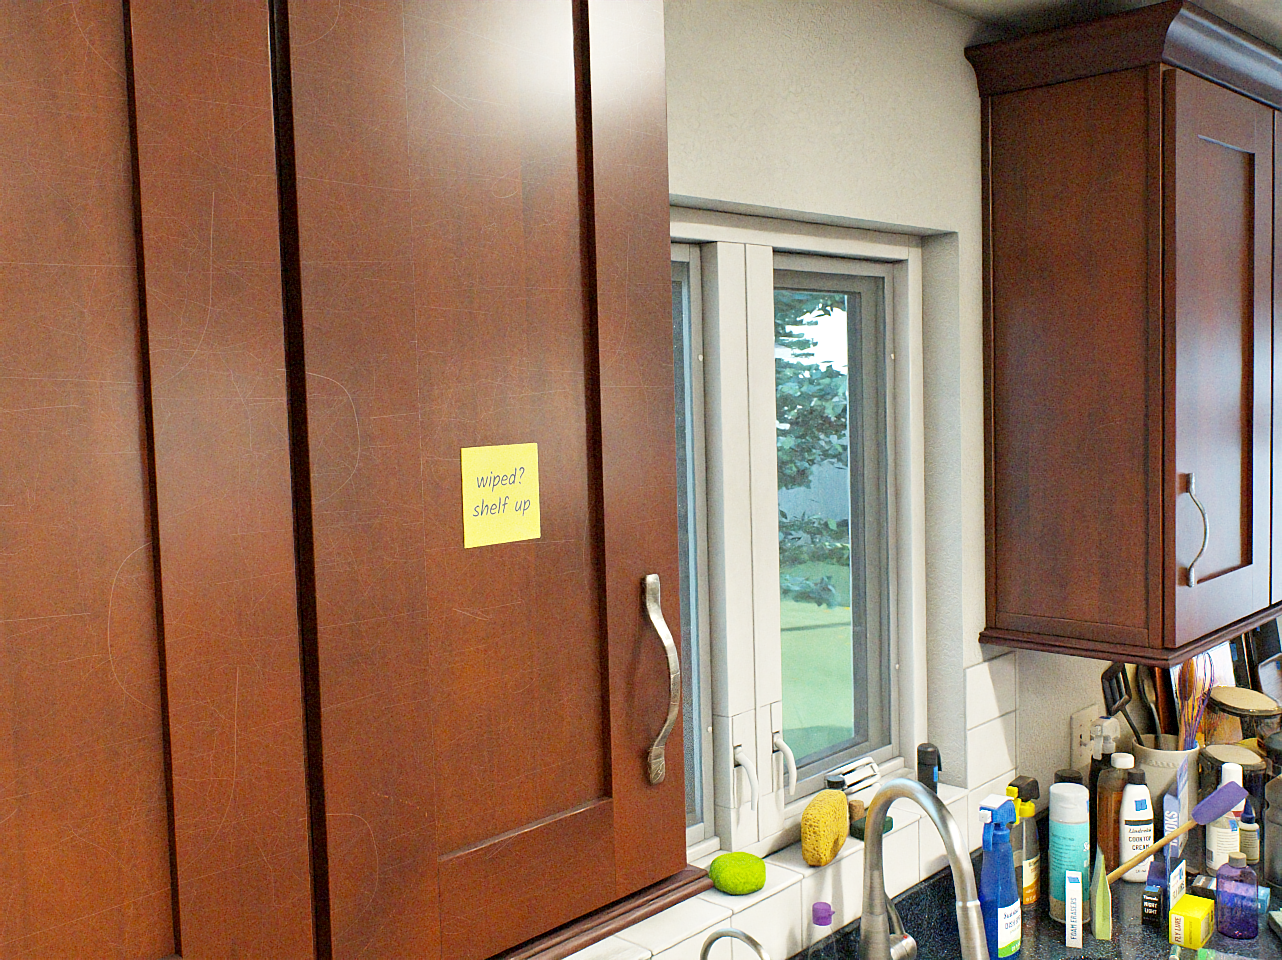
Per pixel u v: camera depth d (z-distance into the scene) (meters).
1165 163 1.916
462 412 0.939
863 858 1.911
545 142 0.991
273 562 0.817
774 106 1.709
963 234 2.087
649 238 1.066
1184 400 1.955
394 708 0.889
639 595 1.070
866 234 2.003
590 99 1.013
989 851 1.930
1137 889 2.220
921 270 2.126
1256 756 2.442
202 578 0.782
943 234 2.094
